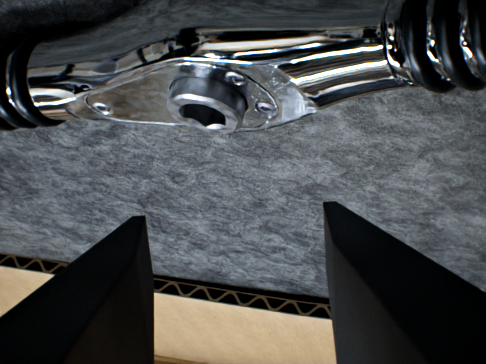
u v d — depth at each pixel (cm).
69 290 13.4
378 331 12.7
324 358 34.5
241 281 32.4
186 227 30.1
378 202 26.3
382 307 12.3
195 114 20.4
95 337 12.7
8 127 23.0
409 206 26.1
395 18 17.9
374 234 14.5
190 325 34.9
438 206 25.8
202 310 33.4
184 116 20.3
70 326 12.3
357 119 23.4
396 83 18.4
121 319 13.8
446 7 17.4
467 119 22.4
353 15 18.3
